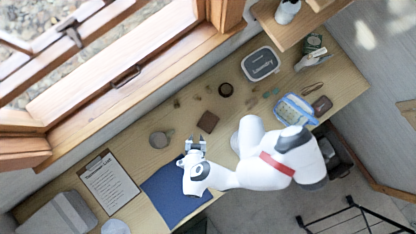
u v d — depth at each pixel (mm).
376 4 1117
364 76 1500
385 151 1798
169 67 1049
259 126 1106
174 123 1494
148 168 1478
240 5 899
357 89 1490
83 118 1039
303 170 793
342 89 1491
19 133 886
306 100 1491
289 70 1505
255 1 1022
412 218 2303
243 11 1036
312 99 1490
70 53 697
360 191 2330
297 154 783
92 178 1475
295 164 795
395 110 1442
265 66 1395
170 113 1499
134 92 1043
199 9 952
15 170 973
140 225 1455
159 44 1009
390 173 1922
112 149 1490
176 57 1051
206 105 1499
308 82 1498
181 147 1483
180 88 1501
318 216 2321
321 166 797
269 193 2344
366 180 2336
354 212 2317
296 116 1481
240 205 2341
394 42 1160
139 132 1494
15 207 1475
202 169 1025
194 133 1488
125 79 1048
